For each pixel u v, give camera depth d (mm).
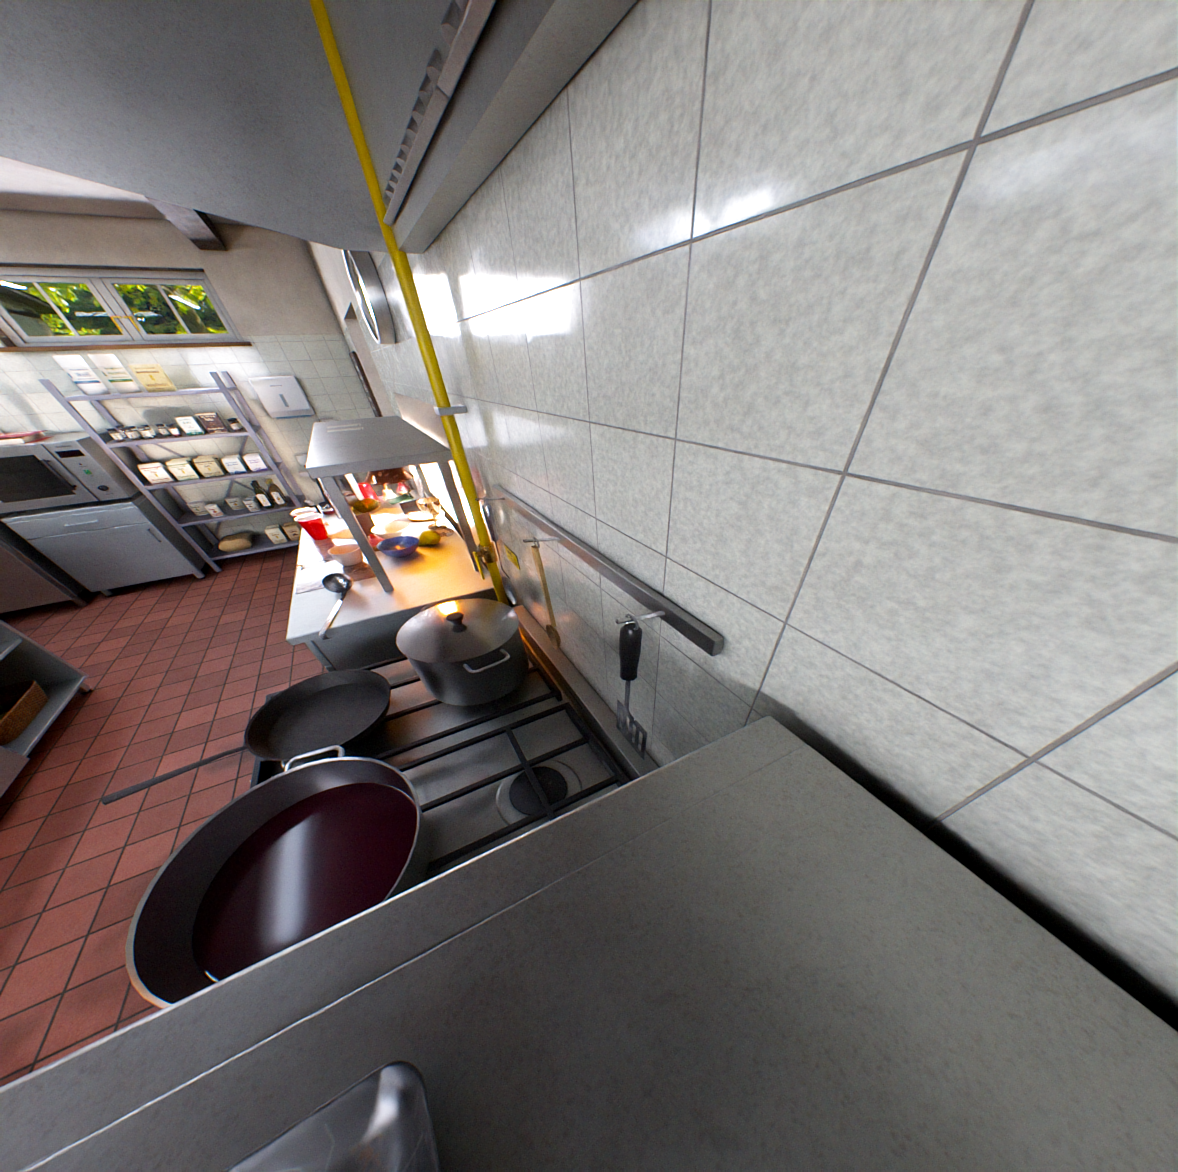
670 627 479
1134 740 169
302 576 1379
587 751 844
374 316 1158
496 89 289
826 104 172
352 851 611
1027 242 141
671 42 215
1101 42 116
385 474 1171
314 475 984
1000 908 219
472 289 581
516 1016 190
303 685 953
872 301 186
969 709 222
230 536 3378
